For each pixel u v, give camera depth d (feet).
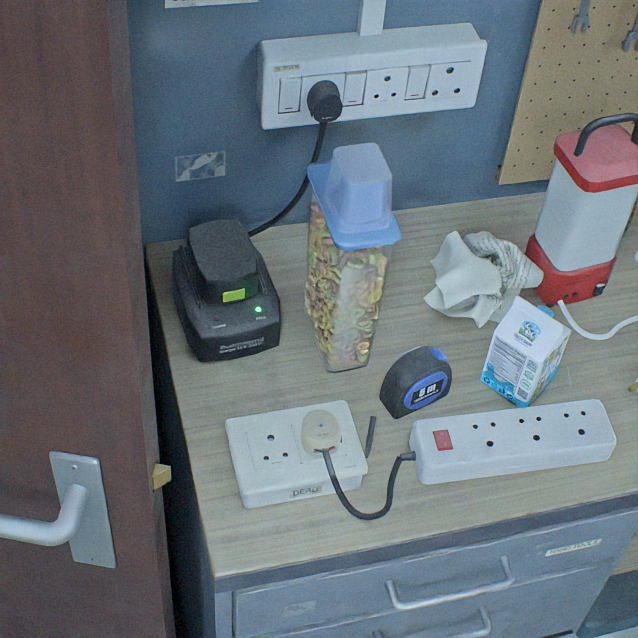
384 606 3.842
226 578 3.376
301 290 4.150
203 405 3.780
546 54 3.964
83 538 3.179
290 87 3.665
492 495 3.623
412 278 4.229
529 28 3.919
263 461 3.494
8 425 2.816
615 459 3.747
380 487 3.616
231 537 3.458
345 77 3.704
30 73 1.936
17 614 3.726
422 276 4.240
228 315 3.832
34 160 2.097
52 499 3.072
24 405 2.735
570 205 3.837
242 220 4.301
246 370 3.890
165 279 4.140
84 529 3.136
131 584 3.405
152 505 3.038
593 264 4.067
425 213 4.466
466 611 4.072
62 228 2.230
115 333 2.464
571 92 4.141
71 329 2.476
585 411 3.725
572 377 3.969
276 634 3.826
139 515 3.066
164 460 5.280
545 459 3.635
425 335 4.050
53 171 2.112
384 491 3.607
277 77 3.630
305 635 3.865
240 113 3.893
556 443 3.631
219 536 3.457
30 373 2.627
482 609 4.066
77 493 2.924
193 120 3.863
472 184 4.473
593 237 3.936
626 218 3.931
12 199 2.186
